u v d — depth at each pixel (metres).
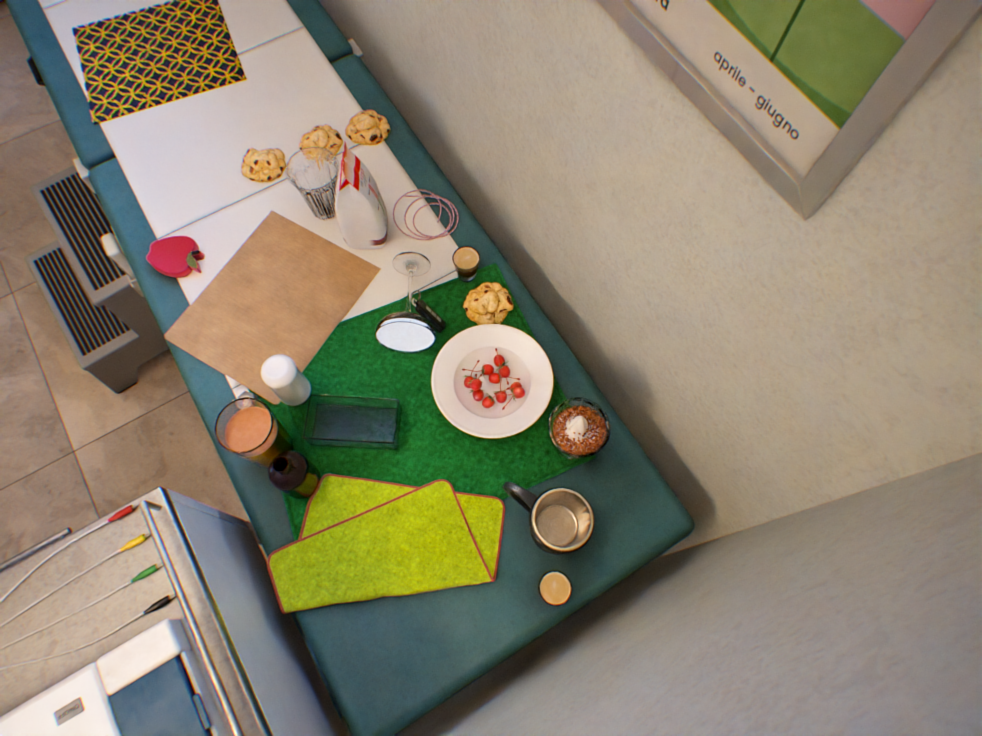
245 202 1.273
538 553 1.026
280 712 0.835
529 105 0.969
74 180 1.657
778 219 0.629
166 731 0.705
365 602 0.998
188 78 1.386
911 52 0.426
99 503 1.748
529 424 1.057
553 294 1.286
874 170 0.508
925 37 0.414
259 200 1.275
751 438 0.886
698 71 0.618
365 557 1.015
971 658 0.252
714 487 1.073
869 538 0.514
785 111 0.551
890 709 0.253
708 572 0.859
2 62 2.334
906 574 0.385
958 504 0.452
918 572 0.376
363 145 1.326
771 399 0.795
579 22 0.753
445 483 1.059
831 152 0.521
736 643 0.469
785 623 0.441
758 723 0.317
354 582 0.997
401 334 1.104
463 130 1.268
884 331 0.582
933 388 0.566
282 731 0.807
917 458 0.626
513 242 1.340
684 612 0.701
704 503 1.145
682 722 0.384
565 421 1.004
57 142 2.201
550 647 1.177
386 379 1.131
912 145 0.471
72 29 1.439
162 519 0.849
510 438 1.092
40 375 1.885
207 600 0.812
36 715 0.710
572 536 1.014
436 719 1.224
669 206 0.780
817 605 0.435
